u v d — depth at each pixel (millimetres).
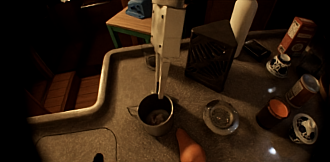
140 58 631
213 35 395
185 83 542
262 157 375
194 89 525
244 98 500
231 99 498
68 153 378
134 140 411
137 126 437
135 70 585
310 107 469
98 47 1461
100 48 1477
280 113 372
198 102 490
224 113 464
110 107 478
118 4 1184
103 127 433
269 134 416
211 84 507
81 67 1601
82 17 1181
